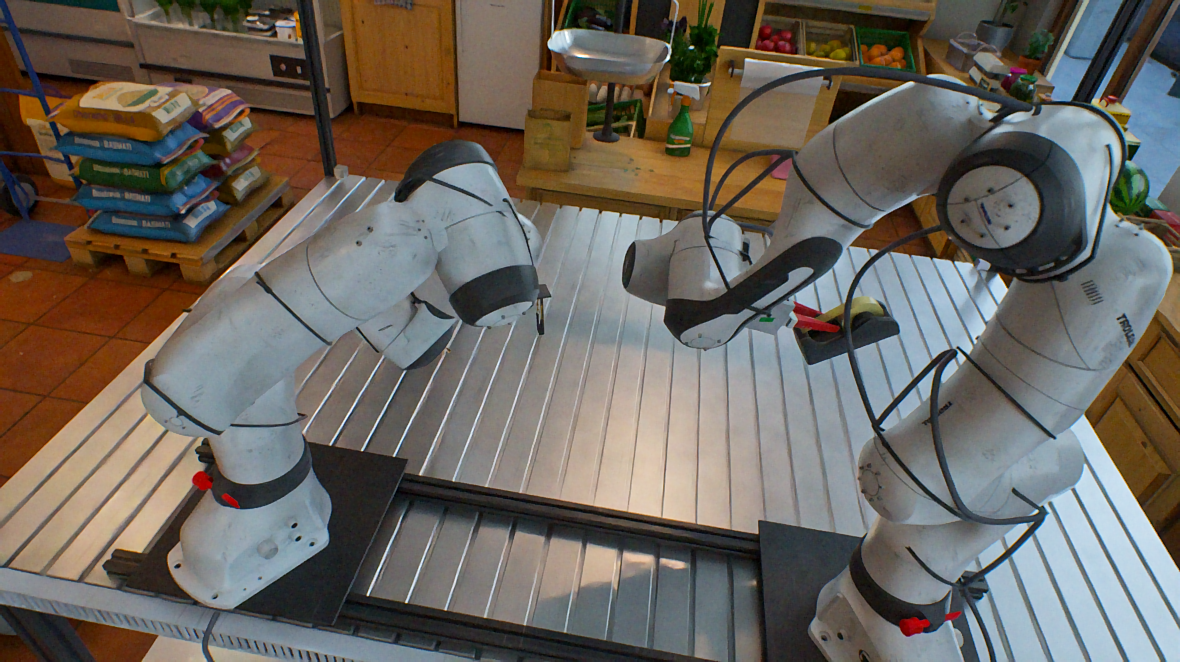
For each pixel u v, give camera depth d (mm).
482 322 764
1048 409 630
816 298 1695
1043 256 549
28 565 973
